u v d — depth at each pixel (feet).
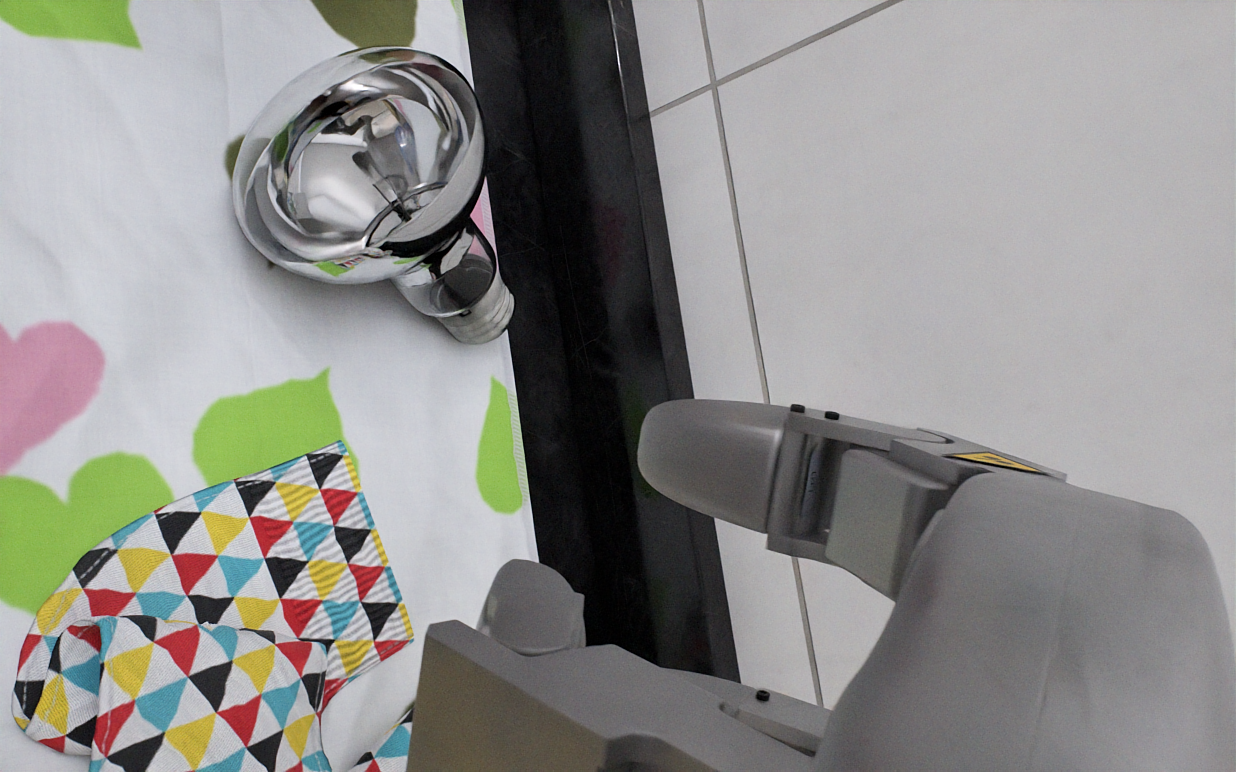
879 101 1.196
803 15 1.261
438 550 1.188
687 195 1.361
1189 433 0.989
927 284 1.155
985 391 1.112
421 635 1.146
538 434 1.350
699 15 1.357
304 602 1.039
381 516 1.139
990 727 0.316
